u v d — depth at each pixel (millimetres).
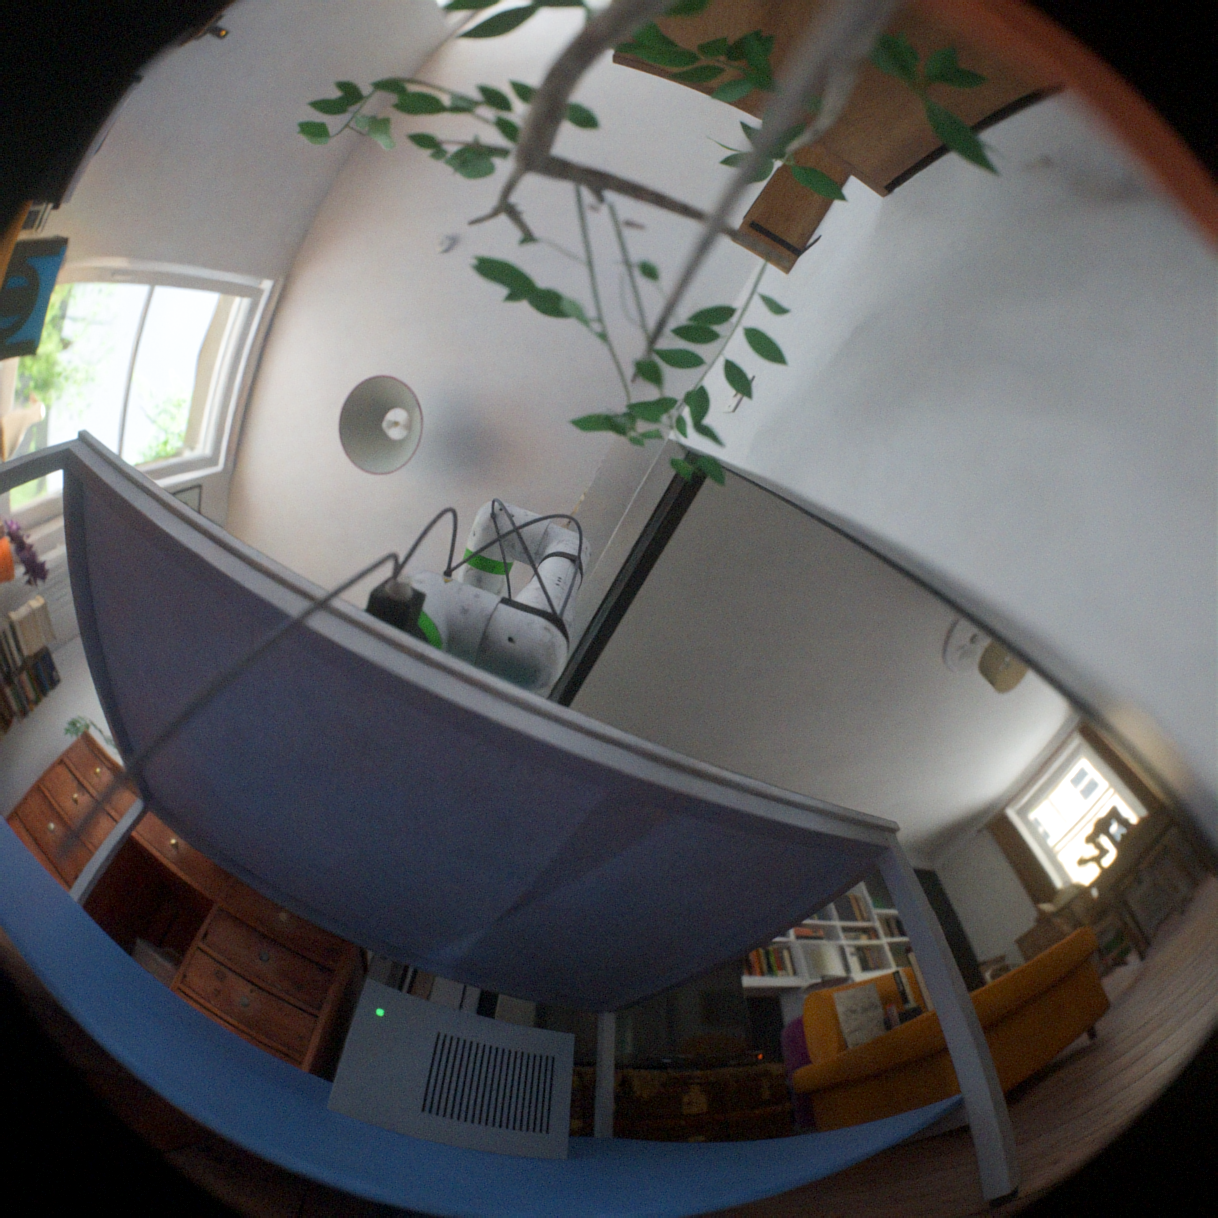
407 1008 390
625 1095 791
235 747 535
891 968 2237
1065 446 118
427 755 508
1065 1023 351
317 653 401
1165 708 56
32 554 514
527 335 1983
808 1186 278
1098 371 98
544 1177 153
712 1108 793
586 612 1896
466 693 441
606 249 1784
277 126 720
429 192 1562
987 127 161
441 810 557
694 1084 881
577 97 1308
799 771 3261
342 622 421
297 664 454
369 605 455
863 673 2857
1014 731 3221
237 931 664
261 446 2150
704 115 1367
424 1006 406
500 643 610
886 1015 993
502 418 2171
